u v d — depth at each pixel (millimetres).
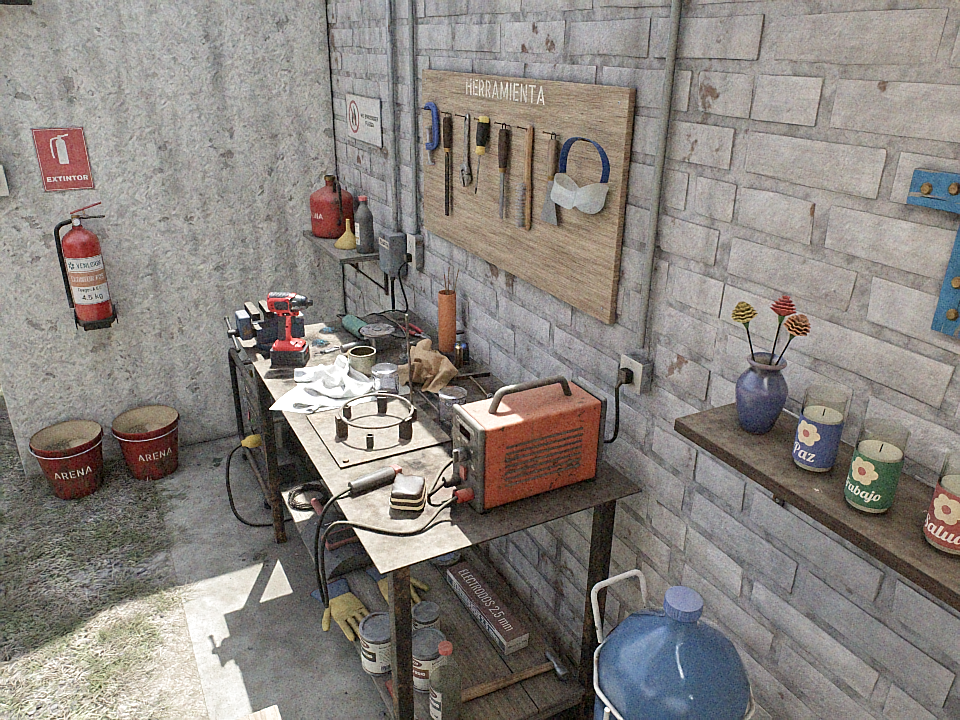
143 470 3223
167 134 3020
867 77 1088
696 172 1426
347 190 3333
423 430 1950
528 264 1996
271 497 2776
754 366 1204
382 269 2886
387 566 1455
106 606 2540
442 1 2208
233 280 3360
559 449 1647
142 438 3140
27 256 2942
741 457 1176
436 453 1855
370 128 2913
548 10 1750
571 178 1751
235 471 3338
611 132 1591
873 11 1061
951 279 1014
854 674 1297
